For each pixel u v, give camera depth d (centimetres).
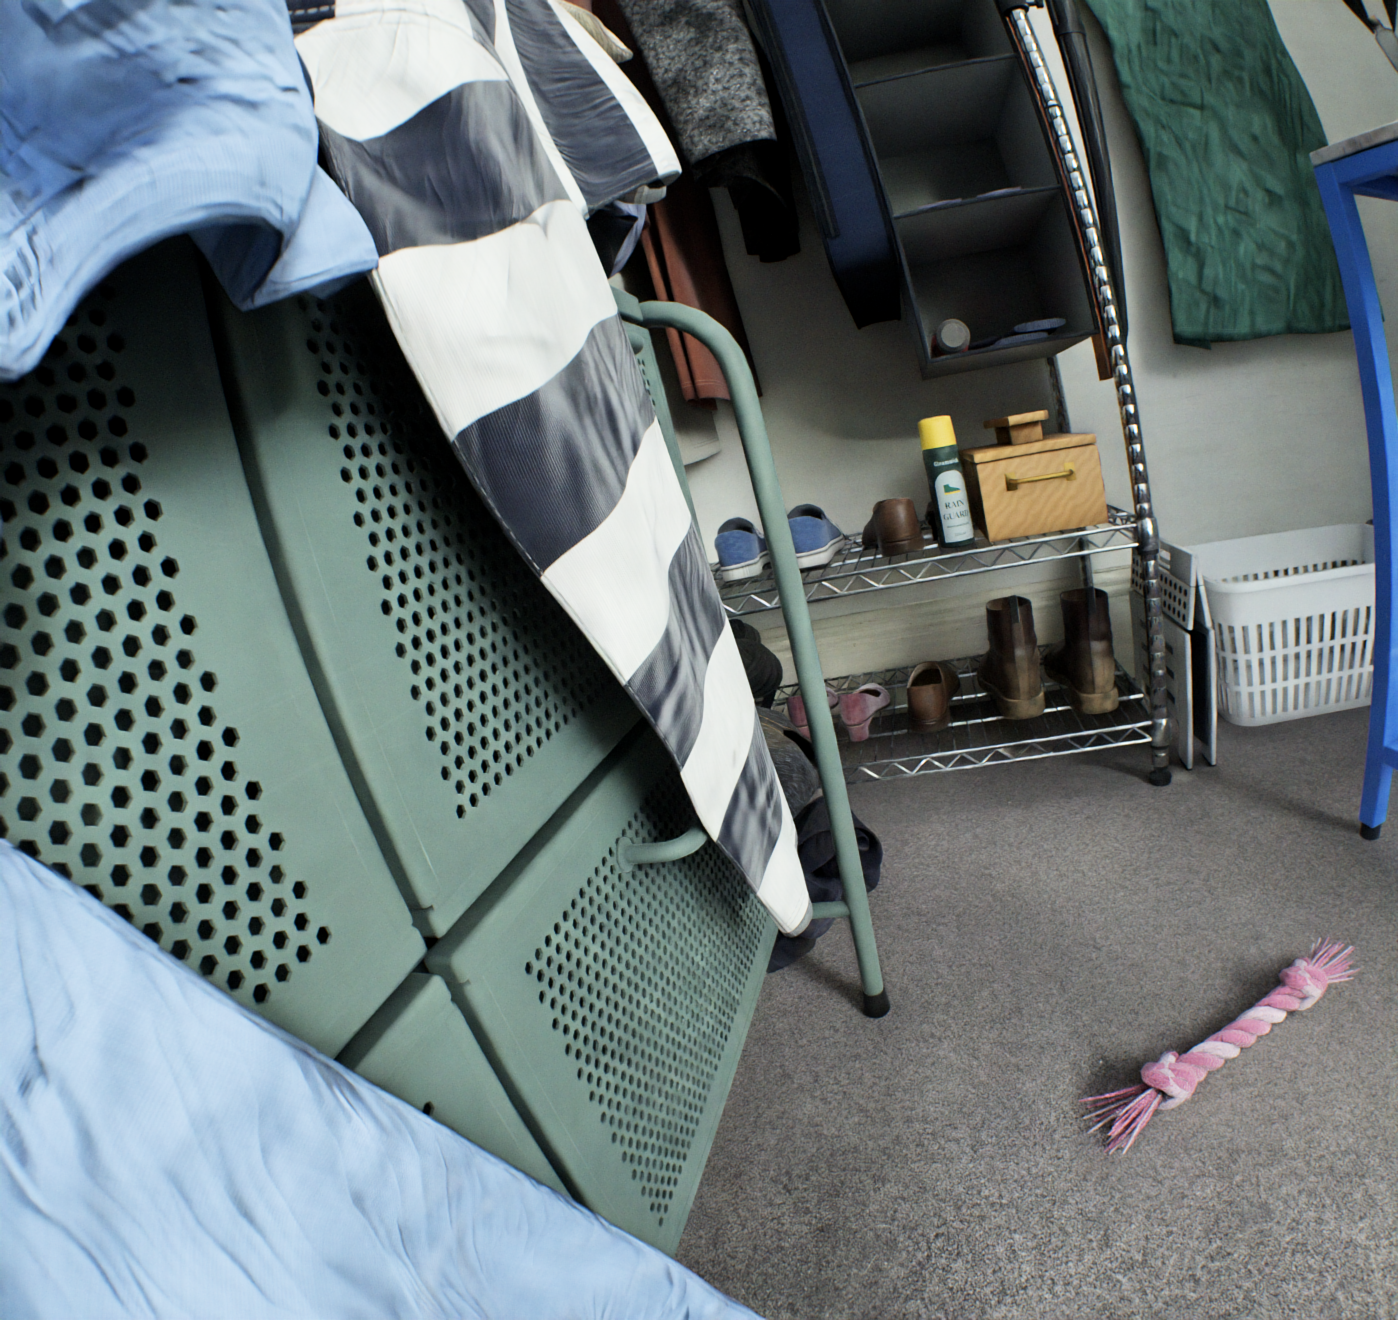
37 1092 6.7
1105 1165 43.9
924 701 104.2
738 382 51.0
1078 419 118.2
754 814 39.8
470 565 26.9
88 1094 7.5
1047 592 129.6
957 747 122.5
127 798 14.2
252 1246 8.8
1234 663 118.2
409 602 23.3
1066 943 69.5
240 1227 8.8
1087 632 92.7
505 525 22.9
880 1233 44.7
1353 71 73.4
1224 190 89.5
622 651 27.7
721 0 62.8
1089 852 83.1
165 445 14.5
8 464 10.4
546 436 23.6
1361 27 67.5
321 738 18.8
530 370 22.6
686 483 53.8
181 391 14.9
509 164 21.2
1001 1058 58.0
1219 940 61.3
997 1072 56.6
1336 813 71.2
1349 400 100.4
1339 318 91.3
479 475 21.6
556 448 24.1
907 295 87.2
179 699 16.1
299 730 18.1
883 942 79.1
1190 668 87.7
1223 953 59.5
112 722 12.7
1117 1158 44.0
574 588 25.4
